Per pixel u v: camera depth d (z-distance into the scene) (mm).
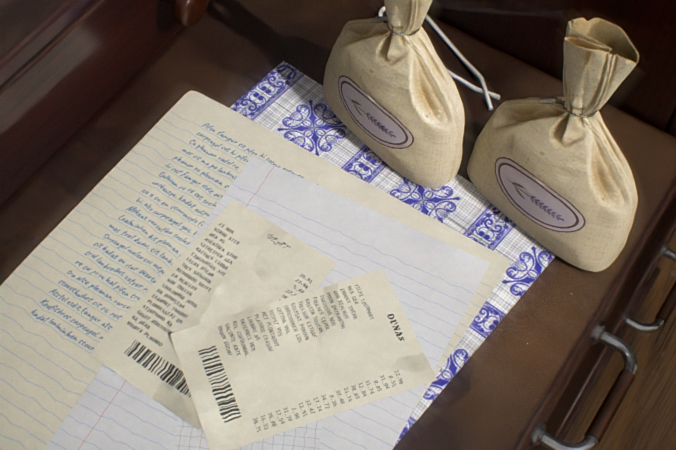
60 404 559
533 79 694
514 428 566
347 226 623
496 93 687
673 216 730
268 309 590
